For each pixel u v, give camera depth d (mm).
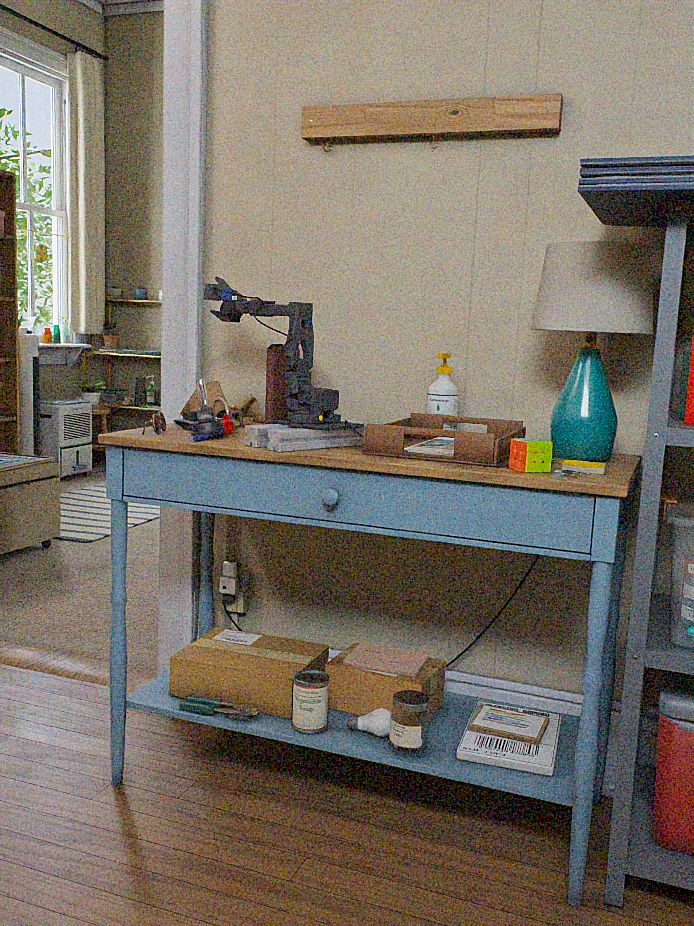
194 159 2212
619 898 1659
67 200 6006
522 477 1575
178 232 2270
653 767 2000
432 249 2061
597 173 1431
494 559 2101
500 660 2127
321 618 2284
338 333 2170
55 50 5754
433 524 1660
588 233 1935
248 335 2257
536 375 2012
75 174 5895
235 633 2177
